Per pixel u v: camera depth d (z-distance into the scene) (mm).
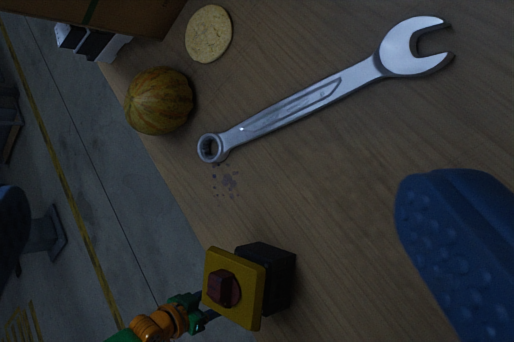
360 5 340
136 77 506
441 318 299
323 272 374
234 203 461
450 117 291
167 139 557
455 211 58
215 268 388
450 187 63
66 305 2591
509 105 265
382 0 326
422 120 305
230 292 367
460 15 284
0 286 83
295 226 397
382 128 329
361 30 340
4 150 3495
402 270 320
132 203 1933
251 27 434
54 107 2659
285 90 402
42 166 2861
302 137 388
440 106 296
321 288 377
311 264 384
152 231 1807
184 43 523
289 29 396
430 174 67
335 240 364
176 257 1675
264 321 431
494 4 269
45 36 2750
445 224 60
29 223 98
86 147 2304
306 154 385
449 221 59
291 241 401
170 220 1700
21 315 3327
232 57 457
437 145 298
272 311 388
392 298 326
